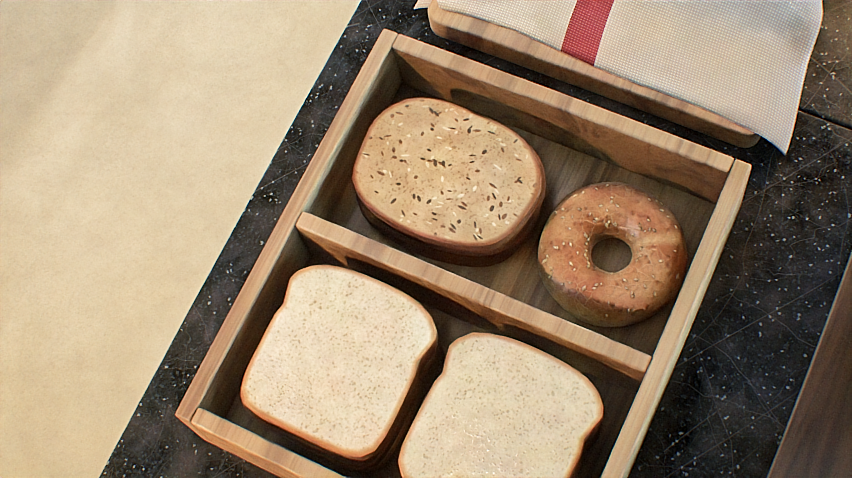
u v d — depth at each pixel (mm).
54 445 1798
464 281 788
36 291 1897
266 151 1940
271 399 777
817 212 845
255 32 2026
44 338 1865
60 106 2019
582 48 890
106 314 1868
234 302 872
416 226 814
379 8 950
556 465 740
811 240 838
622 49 885
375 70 854
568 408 752
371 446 758
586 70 883
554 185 866
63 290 1892
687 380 813
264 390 779
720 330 823
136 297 1872
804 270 831
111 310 1869
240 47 2018
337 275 803
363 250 805
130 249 1904
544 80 909
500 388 762
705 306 830
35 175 1975
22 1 2112
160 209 1924
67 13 2089
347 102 847
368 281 799
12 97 2038
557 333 768
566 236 816
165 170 1949
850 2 904
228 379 810
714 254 775
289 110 1962
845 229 838
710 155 801
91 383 1828
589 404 752
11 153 1997
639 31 890
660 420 805
